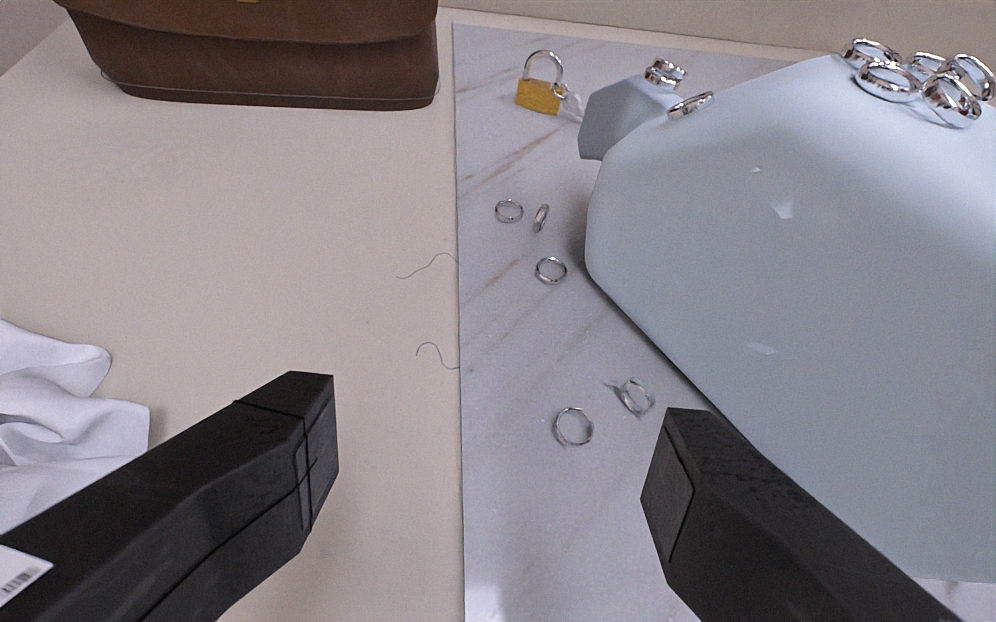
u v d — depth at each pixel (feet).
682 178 0.648
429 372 0.788
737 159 0.571
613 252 0.831
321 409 0.277
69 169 0.959
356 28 1.032
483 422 0.735
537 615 0.588
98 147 1.010
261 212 0.959
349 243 0.940
